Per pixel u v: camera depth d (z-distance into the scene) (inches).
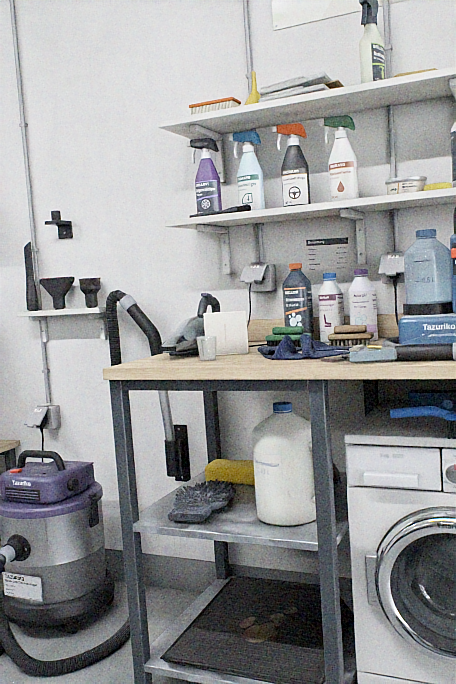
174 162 87.16
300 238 81.36
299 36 78.82
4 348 102.10
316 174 79.73
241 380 61.49
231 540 63.77
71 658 75.49
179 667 68.57
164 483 92.98
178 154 86.80
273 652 68.95
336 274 80.03
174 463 88.24
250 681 65.35
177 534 66.16
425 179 70.09
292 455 64.00
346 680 64.47
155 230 89.35
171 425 88.52
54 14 92.19
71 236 94.47
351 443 61.87
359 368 56.02
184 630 74.25
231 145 83.71
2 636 75.75
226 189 84.60
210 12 82.98
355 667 66.49
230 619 76.40
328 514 59.43
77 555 83.14
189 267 87.88
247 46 80.72
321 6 77.29
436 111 73.58
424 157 74.59
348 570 83.36
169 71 86.08
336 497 72.23
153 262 89.99
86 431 97.48
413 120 74.65
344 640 71.53
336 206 70.44
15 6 94.67
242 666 66.92
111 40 89.02
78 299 95.59
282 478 64.20
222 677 66.33
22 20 94.44
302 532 62.99
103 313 93.49
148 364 67.31
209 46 83.51
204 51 83.85
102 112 90.74
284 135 80.82
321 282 80.88
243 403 86.79
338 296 76.14
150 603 90.45
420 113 74.27
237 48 82.06
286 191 75.68
